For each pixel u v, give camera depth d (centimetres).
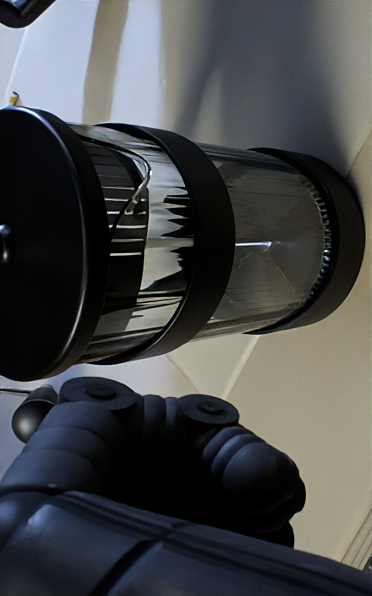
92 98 47.9
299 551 6.3
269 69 38.0
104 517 6.2
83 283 20.5
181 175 24.8
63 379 52.4
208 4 40.5
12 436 57.9
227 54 39.9
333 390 36.8
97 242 20.6
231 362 41.3
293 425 38.7
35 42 52.0
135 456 9.4
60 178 20.9
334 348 36.6
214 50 40.5
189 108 42.1
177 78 42.5
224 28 39.9
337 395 36.7
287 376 38.7
